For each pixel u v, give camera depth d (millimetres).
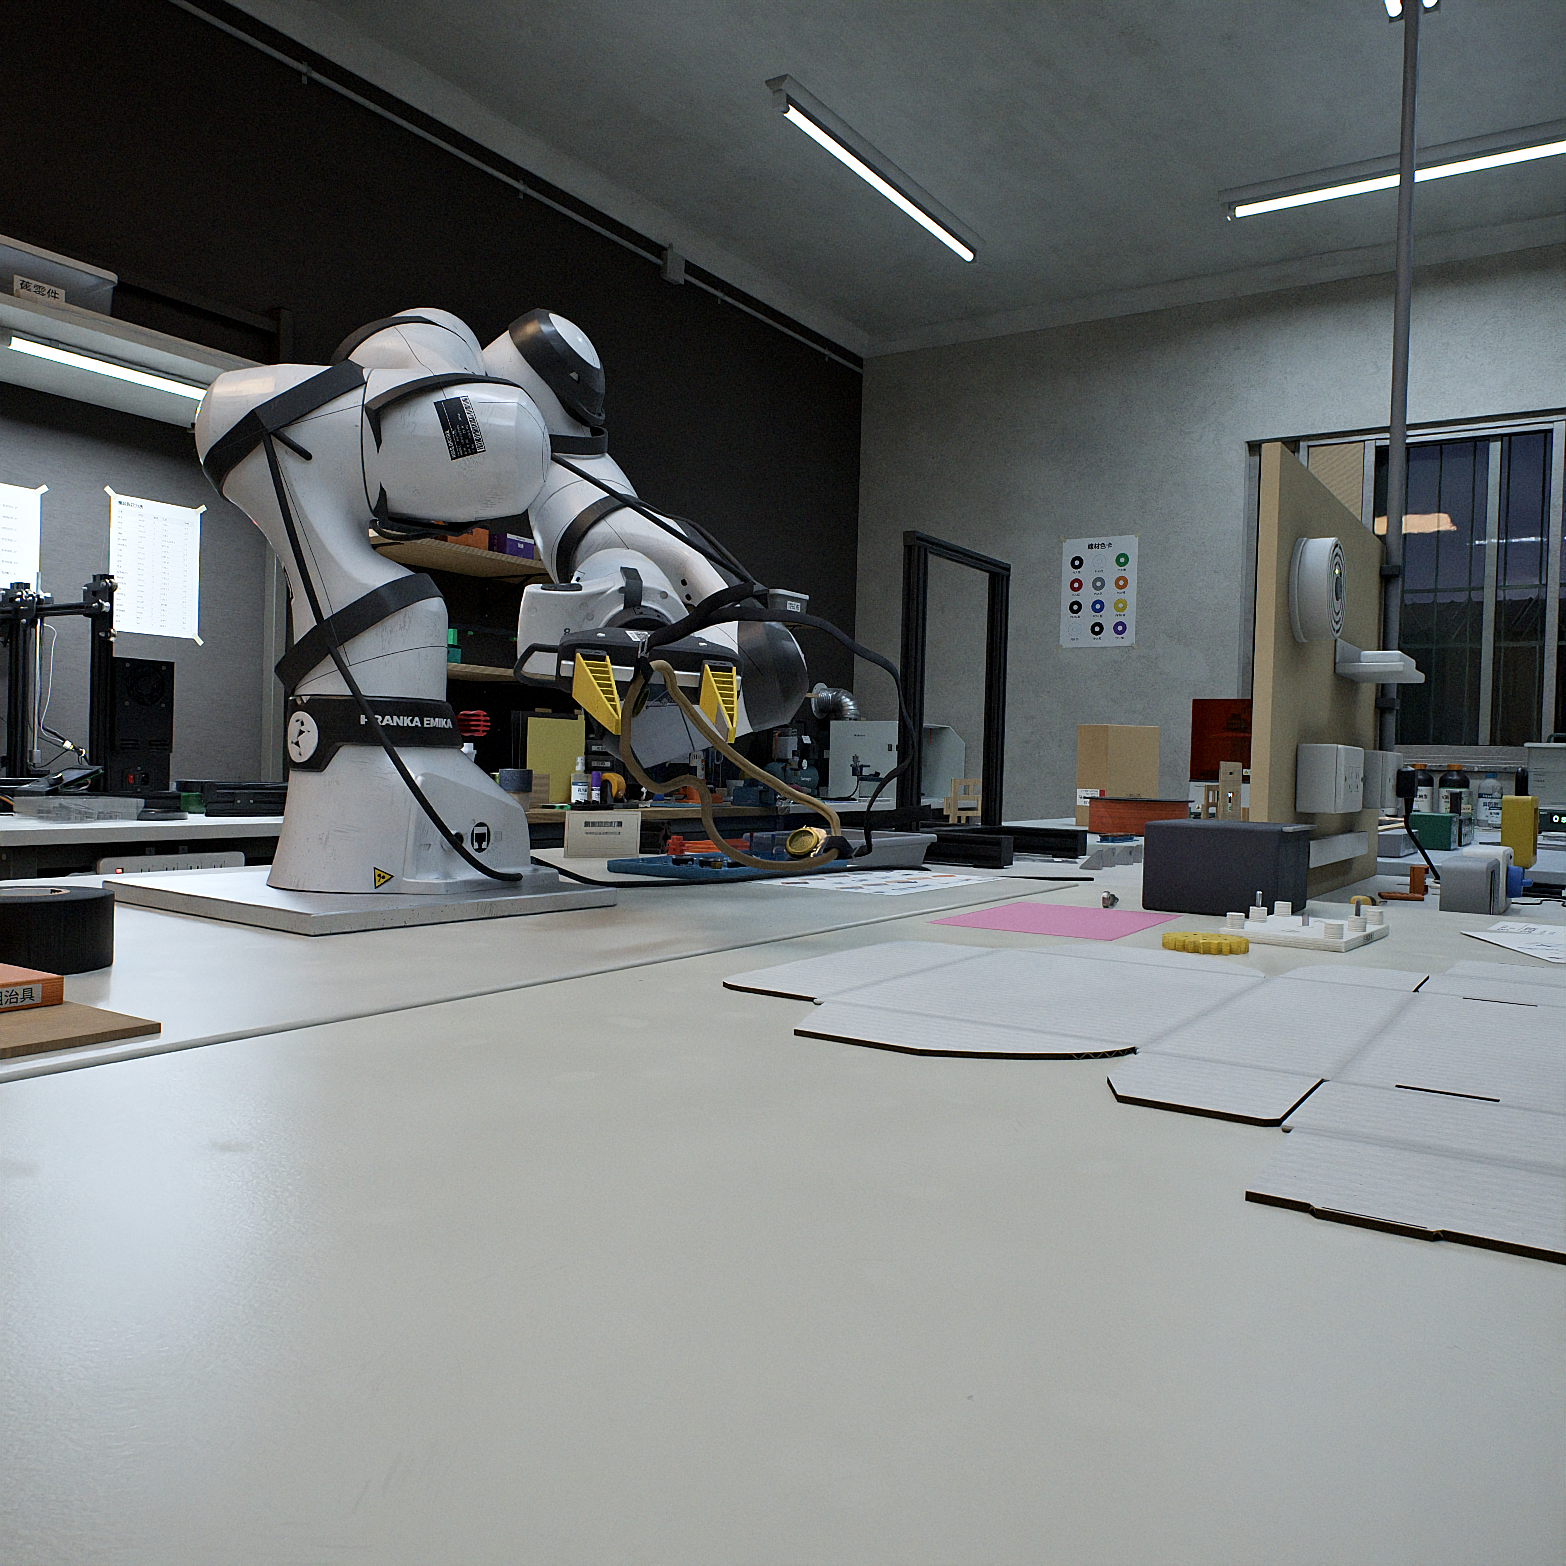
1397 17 2956
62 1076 453
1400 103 3476
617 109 3630
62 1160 362
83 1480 206
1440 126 3592
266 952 738
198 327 2998
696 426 4592
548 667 970
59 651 2757
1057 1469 217
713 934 868
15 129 2648
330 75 3274
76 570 2782
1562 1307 291
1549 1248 319
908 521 5439
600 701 813
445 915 884
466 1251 305
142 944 754
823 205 4217
